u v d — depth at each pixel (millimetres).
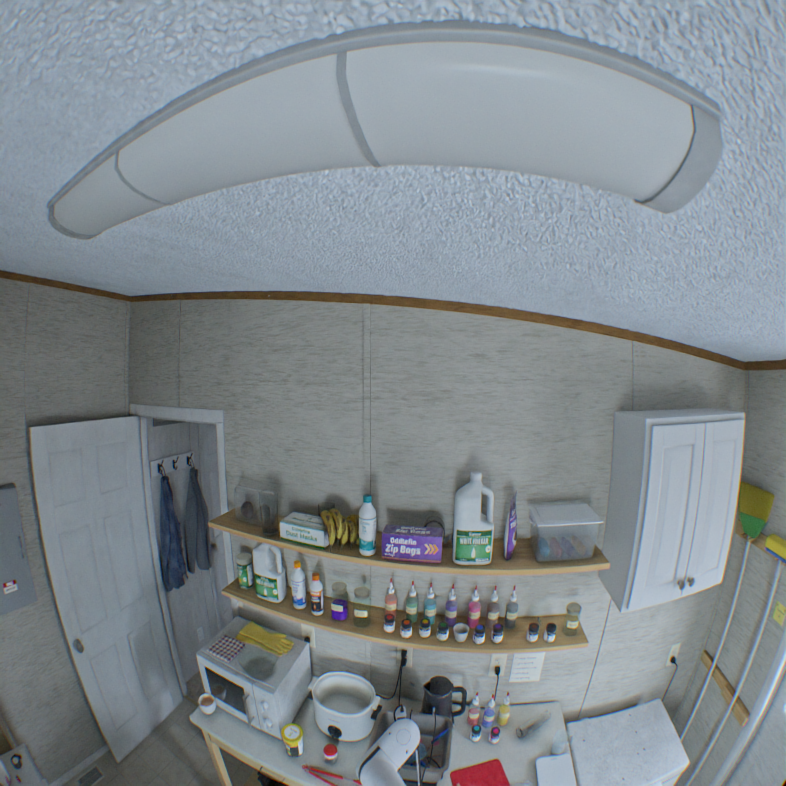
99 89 234
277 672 1178
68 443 1320
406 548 1138
